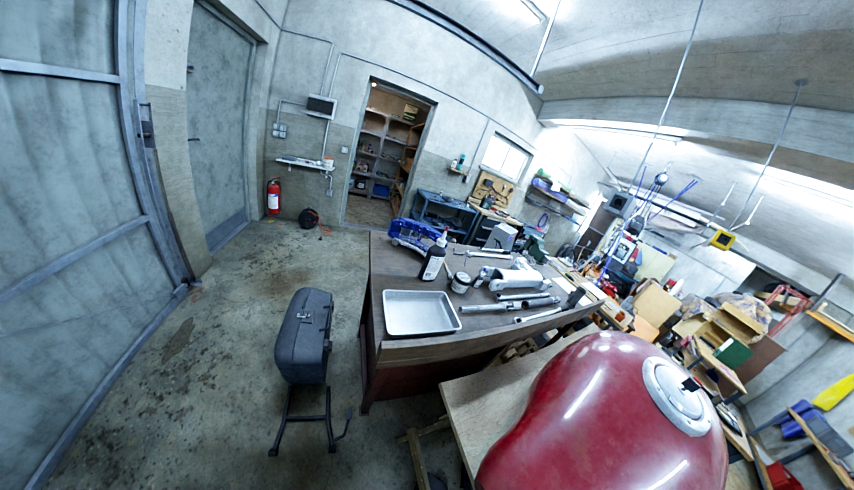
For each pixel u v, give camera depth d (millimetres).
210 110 855
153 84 356
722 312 976
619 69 972
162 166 542
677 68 602
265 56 1074
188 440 304
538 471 166
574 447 173
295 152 1763
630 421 161
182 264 765
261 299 1086
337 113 1705
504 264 1057
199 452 297
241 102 1156
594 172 3383
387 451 624
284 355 601
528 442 212
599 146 2581
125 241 387
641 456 117
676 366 209
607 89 1282
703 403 125
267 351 822
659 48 585
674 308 1709
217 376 572
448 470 598
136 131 355
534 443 207
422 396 943
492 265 988
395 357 354
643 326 2025
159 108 431
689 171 1406
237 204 1516
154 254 554
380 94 3212
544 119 2231
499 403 411
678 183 1817
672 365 208
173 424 309
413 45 1530
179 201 703
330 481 440
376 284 569
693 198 1802
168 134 528
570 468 152
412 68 1666
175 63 414
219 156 1102
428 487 408
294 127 1628
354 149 2070
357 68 1521
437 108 1978
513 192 2919
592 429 181
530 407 286
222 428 416
